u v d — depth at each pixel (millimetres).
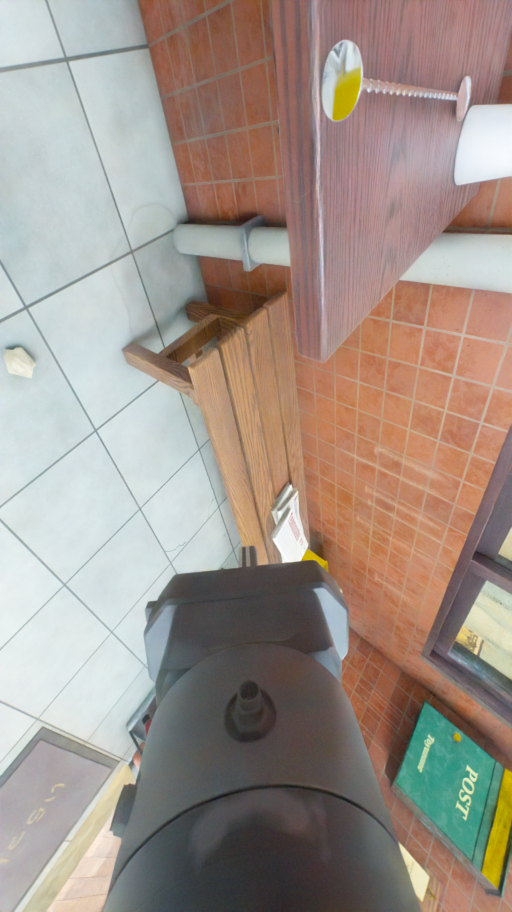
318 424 1046
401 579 1176
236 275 951
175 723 99
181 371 781
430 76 280
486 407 660
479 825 1116
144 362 858
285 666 108
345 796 79
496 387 628
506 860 1060
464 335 619
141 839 77
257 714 88
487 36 349
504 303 551
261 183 744
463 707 1347
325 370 906
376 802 87
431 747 1261
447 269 516
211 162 808
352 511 1166
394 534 1071
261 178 738
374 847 74
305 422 1086
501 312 561
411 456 856
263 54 606
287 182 225
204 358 669
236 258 828
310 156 206
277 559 1222
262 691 99
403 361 732
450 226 547
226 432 783
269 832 68
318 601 169
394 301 676
